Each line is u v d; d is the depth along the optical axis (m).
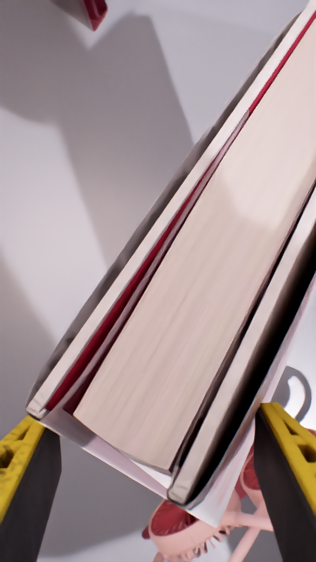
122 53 0.436
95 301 0.096
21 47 0.438
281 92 0.116
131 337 0.090
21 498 0.074
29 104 0.442
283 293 0.094
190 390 0.084
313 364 0.457
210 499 0.094
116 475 0.471
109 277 0.097
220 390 0.080
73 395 0.086
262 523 0.333
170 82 0.437
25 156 0.446
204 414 0.085
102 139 0.443
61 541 0.478
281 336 0.140
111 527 0.475
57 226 0.451
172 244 0.099
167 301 0.093
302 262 0.108
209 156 0.105
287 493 0.078
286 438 0.087
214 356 0.086
